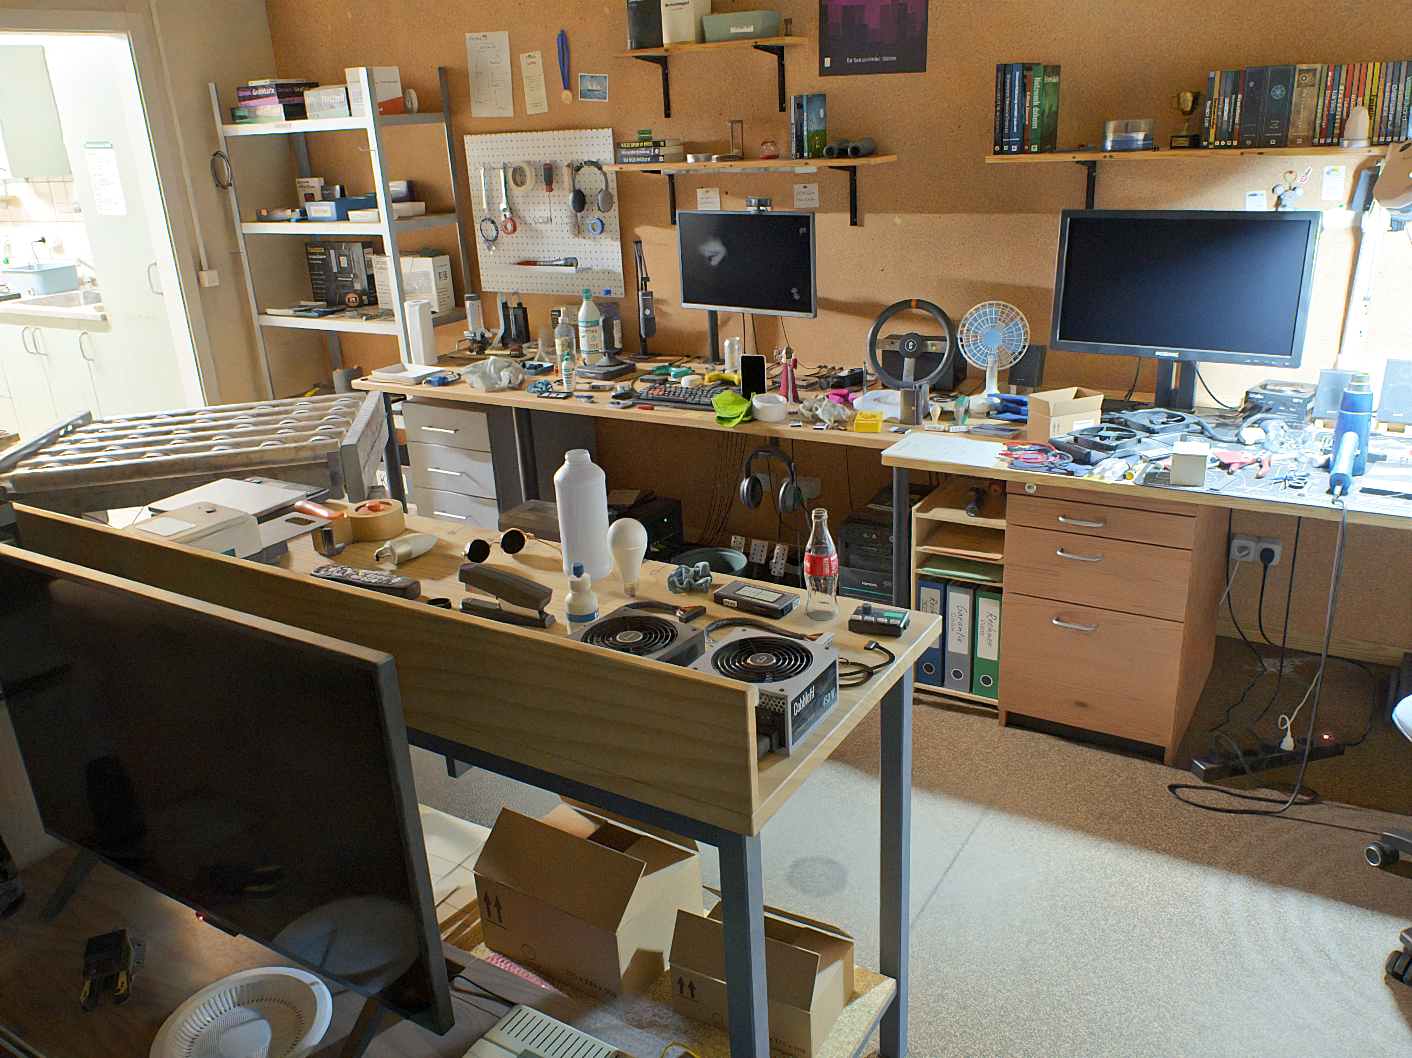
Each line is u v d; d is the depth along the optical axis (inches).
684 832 55.12
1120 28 121.69
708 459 169.42
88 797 67.62
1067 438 112.89
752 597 71.08
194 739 58.36
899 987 76.45
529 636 54.59
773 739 54.30
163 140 175.16
